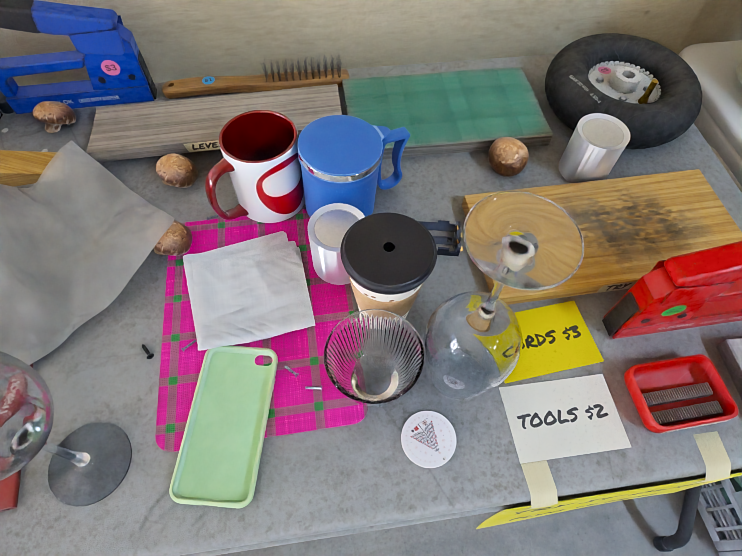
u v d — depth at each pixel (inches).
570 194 22.53
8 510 16.02
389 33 29.08
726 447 17.49
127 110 24.23
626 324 18.52
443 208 22.92
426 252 16.32
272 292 20.16
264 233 21.91
